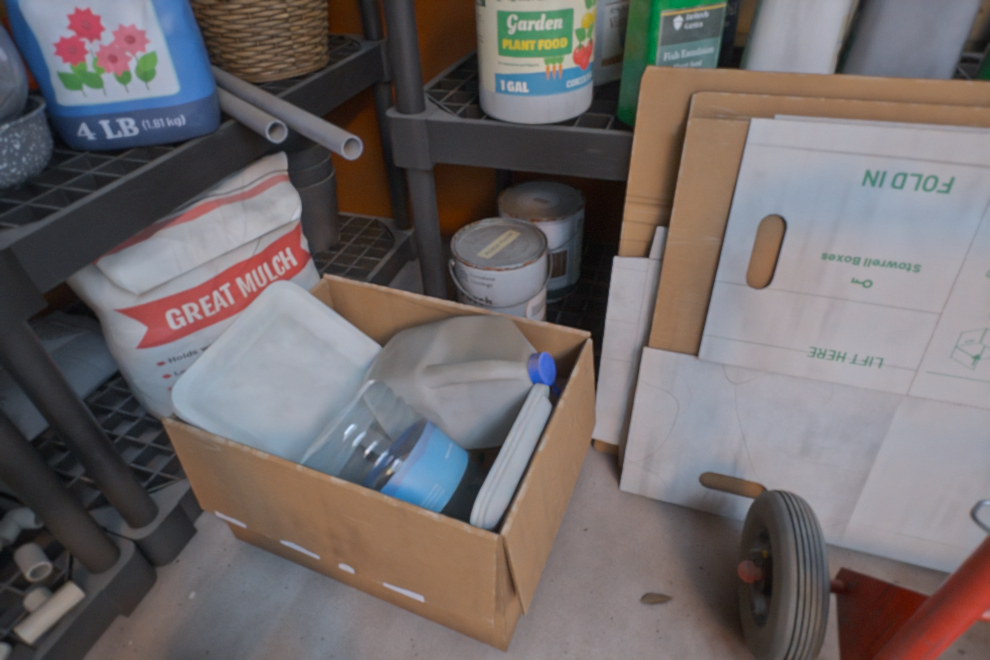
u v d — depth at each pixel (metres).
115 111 0.711
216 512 0.776
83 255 0.641
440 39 1.226
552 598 0.783
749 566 0.689
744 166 0.651
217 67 0.988
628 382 0.861
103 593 0.745
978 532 0.749
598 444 0.964
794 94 0.631
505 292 0.965
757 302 0.711
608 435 0.921
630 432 0.858
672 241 0.719
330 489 0.630
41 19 0.651
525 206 1.104
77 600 0.719
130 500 0.774
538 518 0.662
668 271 0.738
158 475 0.884
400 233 1.416
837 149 0.617
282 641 0.754
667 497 0.886
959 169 0.591
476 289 0.974
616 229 1.367
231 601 0.798
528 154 0.778
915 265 0.641
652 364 0.800
